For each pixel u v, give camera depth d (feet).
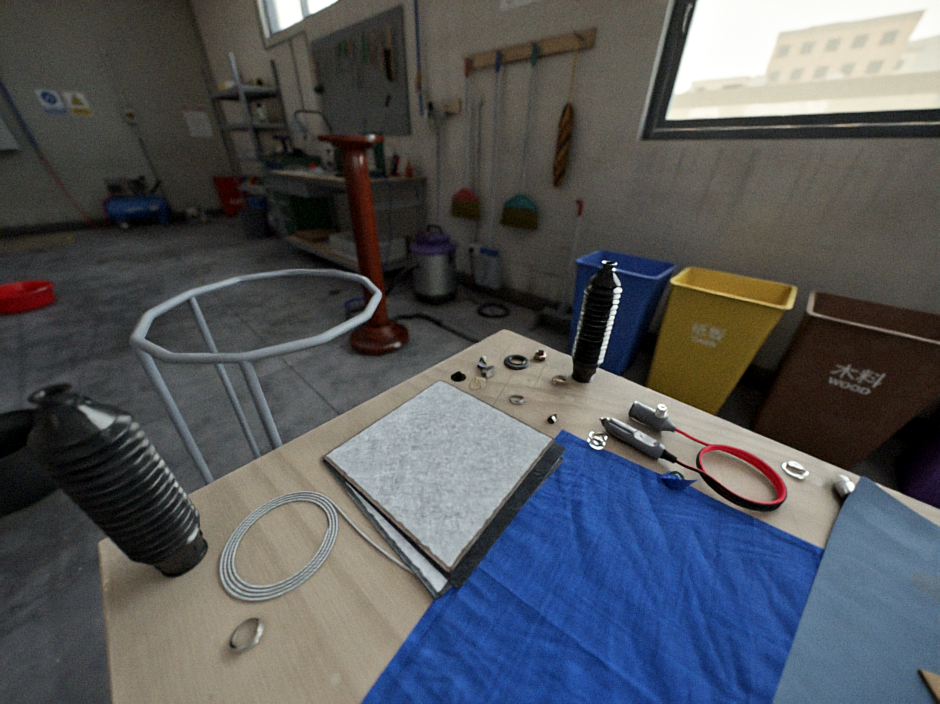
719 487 1.135
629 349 5.490
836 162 4.145
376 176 8.556
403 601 0.871
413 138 8.934
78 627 2.756
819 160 4.233
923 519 1.051
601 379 1.727
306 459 1.265
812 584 0.912
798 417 4.220
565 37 5.605
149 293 9.022
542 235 7.336
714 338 4.503
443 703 0.709
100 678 2.494
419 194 9.256
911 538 1.009
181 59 15.981
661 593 0.889
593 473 1.219
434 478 1.172
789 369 4.077
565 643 0.797
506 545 0.994
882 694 0.717
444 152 8.378
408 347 6.698
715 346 4.536
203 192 18.327
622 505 1.110
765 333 4.098
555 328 7.468
